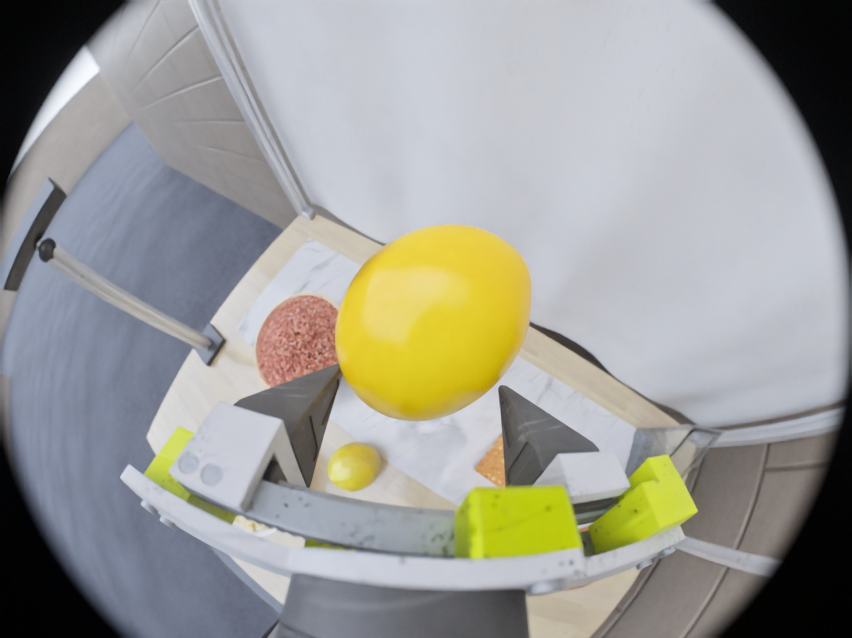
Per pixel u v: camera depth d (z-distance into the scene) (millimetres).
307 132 293
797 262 57
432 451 328
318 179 400
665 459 55
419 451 329
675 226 139
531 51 103
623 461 295
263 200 1249
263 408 78
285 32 146
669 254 161
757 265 93
